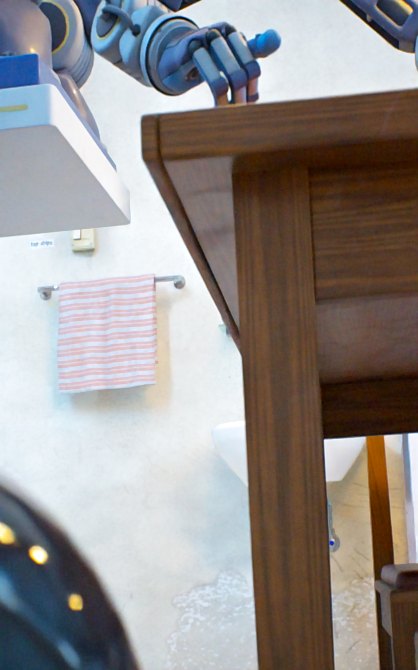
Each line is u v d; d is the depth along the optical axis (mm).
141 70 1074
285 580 712
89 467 3491
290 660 706
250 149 695
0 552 242
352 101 691
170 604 3411
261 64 3601
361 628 3343
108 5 1088
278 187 745
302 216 740
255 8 3627
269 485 721
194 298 3525
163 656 3393
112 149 3616
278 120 694
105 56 1110
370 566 3364
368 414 1827
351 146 711
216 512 3432
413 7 1668
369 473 1968
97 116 3636
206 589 3404
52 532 268
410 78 3544
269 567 714
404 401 1823
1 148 1412
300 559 713
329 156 727
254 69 964
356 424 1827
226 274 1033
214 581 3406
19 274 3595
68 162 1479
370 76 3558
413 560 3335
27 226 1758
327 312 1239
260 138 694
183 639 3392
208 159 718
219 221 860
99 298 3476
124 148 3612
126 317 3465
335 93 3563
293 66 3589
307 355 729
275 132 694
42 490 3497
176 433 3476
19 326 3572
